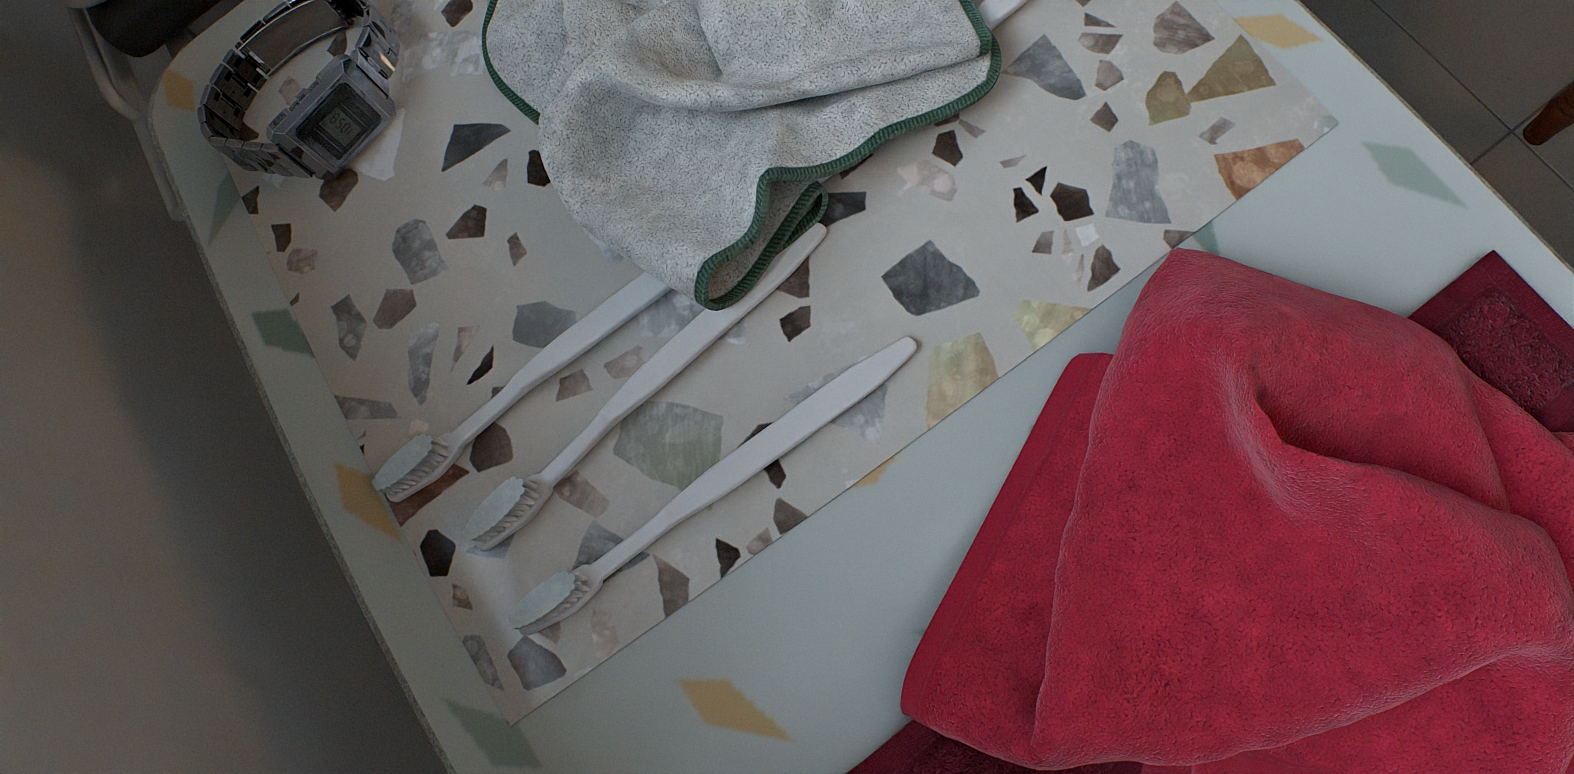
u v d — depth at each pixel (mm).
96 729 284
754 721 268
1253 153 291
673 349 292
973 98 294
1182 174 292
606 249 314
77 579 317
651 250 282
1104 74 305
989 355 286
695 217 291
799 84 286
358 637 477
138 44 389
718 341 300
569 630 282
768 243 291
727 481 278
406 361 314
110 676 303
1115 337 282
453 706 281
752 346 298
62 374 379
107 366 413
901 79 299
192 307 528
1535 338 259
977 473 278
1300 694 220
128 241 501
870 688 266
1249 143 292
